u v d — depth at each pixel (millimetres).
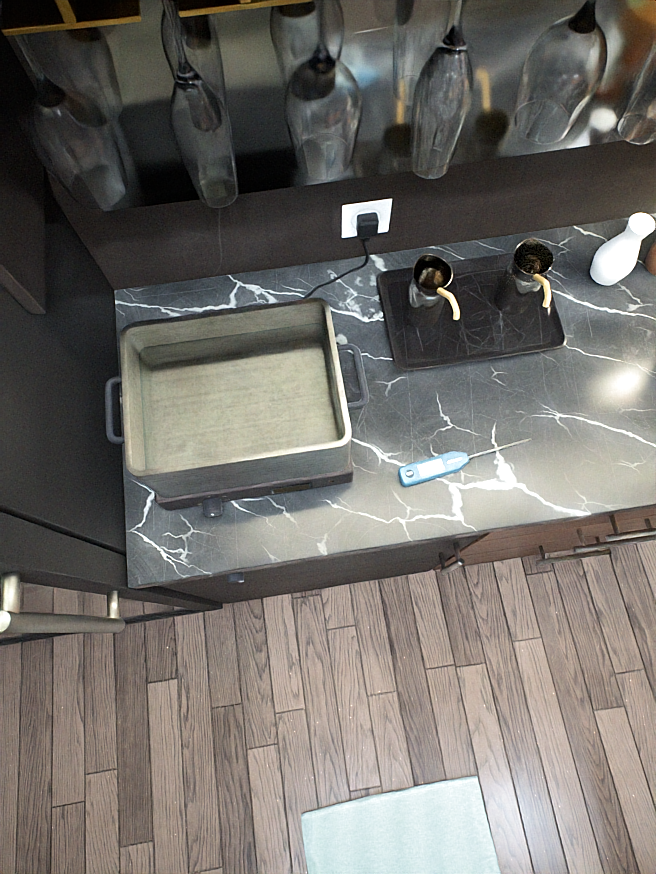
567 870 1566
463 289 1055
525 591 1785
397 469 958
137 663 1734
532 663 1722
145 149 788
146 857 1585
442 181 937
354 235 1028
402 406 993
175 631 1762
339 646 1742
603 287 1060
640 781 1627
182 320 818
